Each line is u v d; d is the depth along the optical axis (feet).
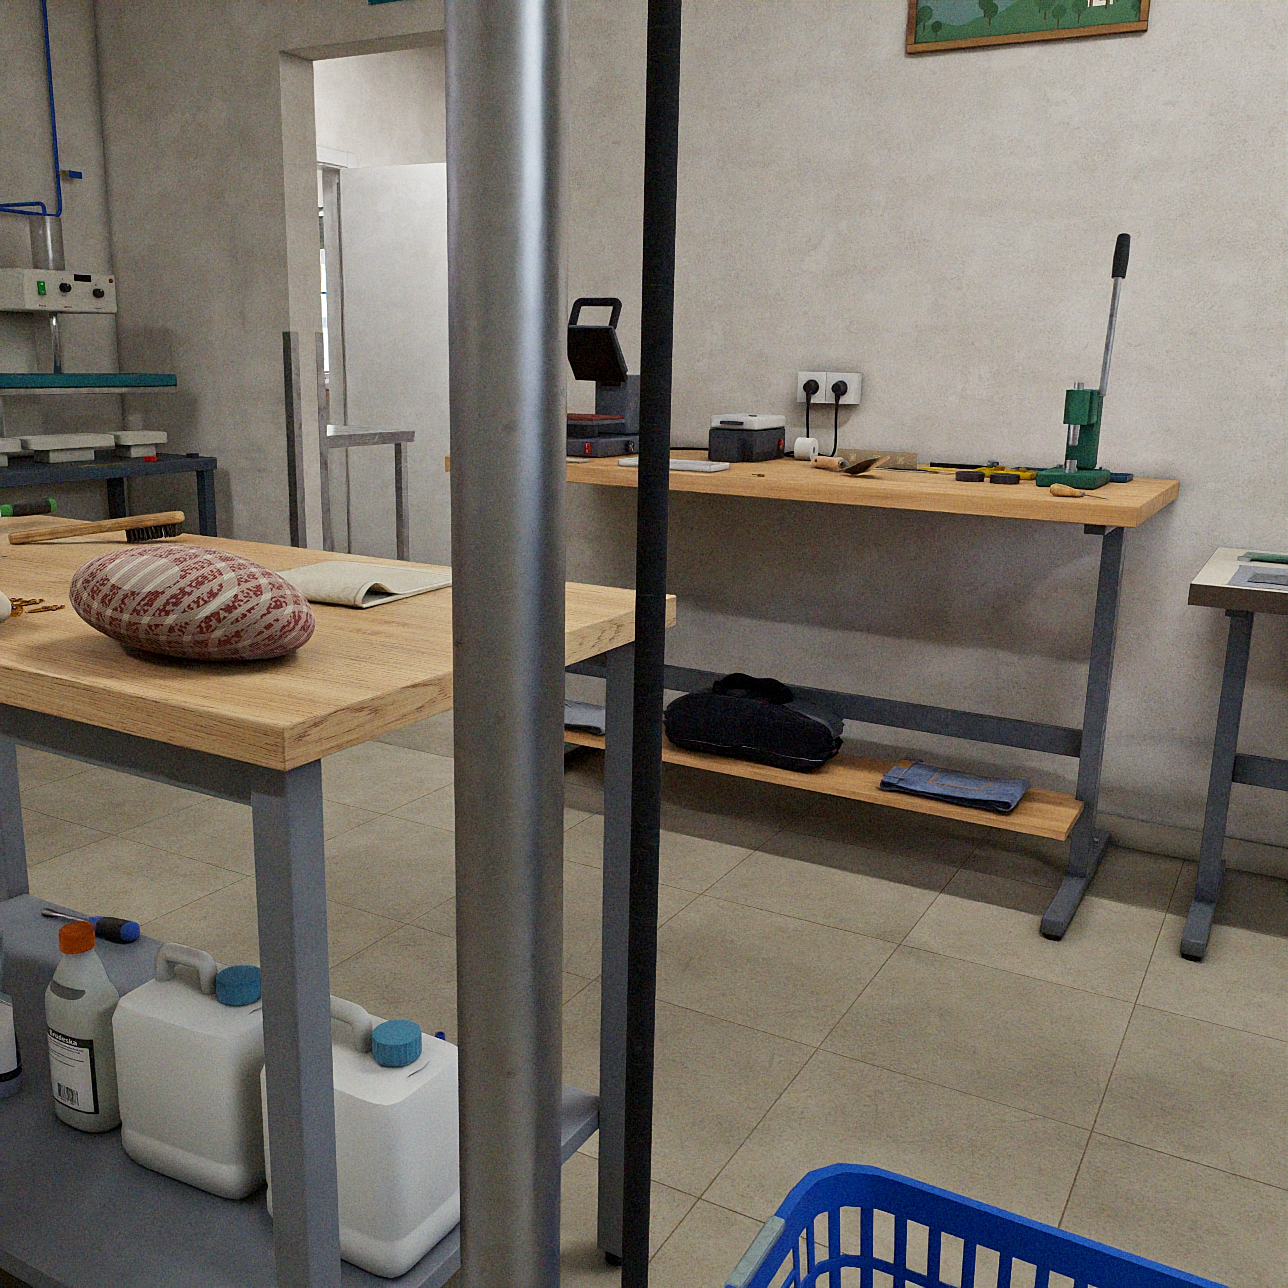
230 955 7.852
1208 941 8.351
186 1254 4.258
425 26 11.750
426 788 10.923
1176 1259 5.369
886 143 9.862
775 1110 6.366
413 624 4.104
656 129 1.808
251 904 8.576
